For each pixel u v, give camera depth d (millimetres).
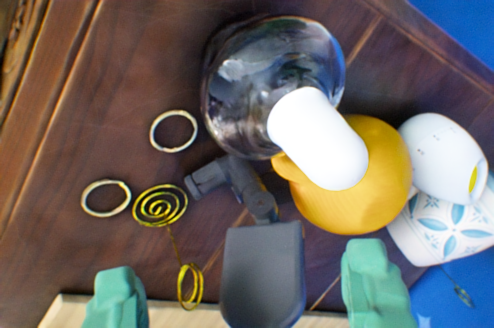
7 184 252
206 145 288
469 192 317
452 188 309
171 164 286
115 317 159
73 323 325
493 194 347
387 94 330
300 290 219
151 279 349
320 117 187
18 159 244
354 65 299
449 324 577
